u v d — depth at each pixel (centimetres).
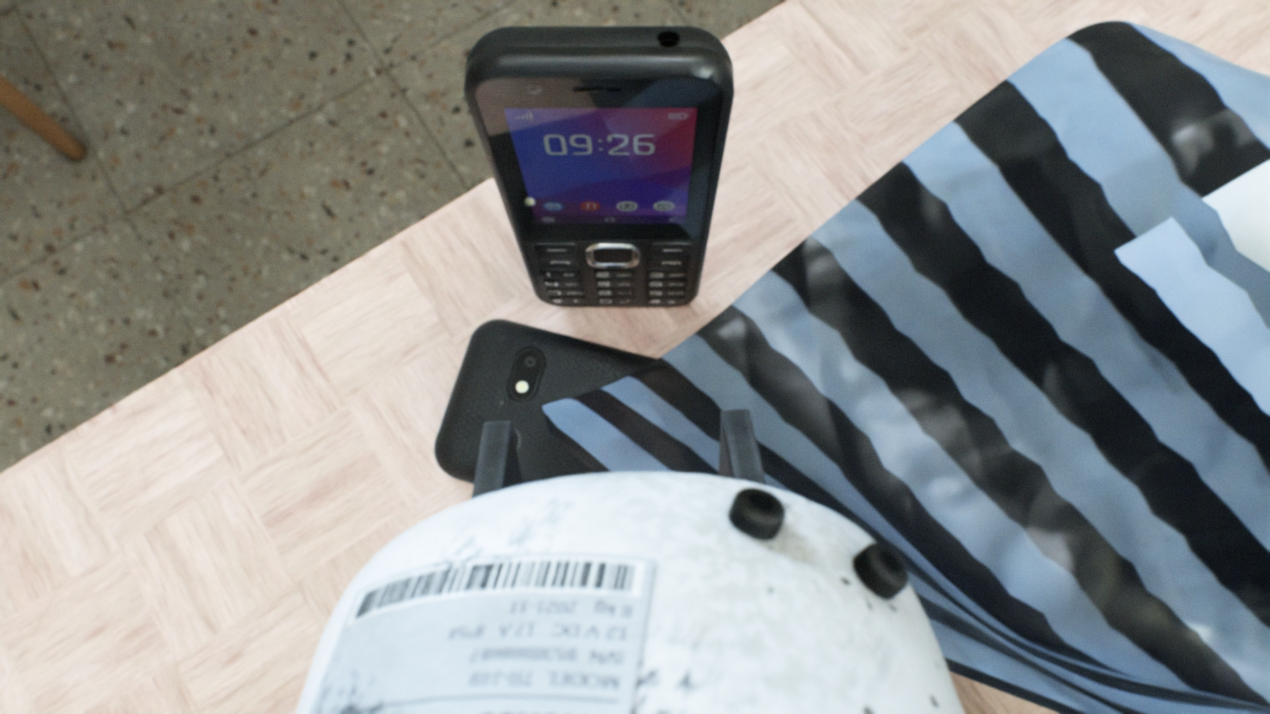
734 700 7.0
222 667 22.9
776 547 8.6
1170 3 28.9
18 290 108.1
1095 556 22.6
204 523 24.0
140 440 24.7
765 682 7.2
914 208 21.7
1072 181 19.4
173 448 24.6
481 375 23.8
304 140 114.2
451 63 117.6
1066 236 19.8
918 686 8.0
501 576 8.2
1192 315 18.9
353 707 7.7
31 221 111.0
